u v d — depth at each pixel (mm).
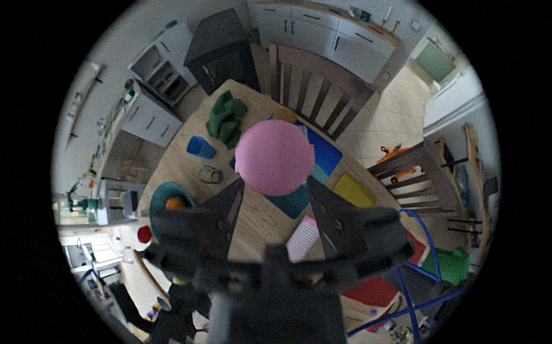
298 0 593
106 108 584
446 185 226
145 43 503
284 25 862
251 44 1522
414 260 334
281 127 90
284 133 90
